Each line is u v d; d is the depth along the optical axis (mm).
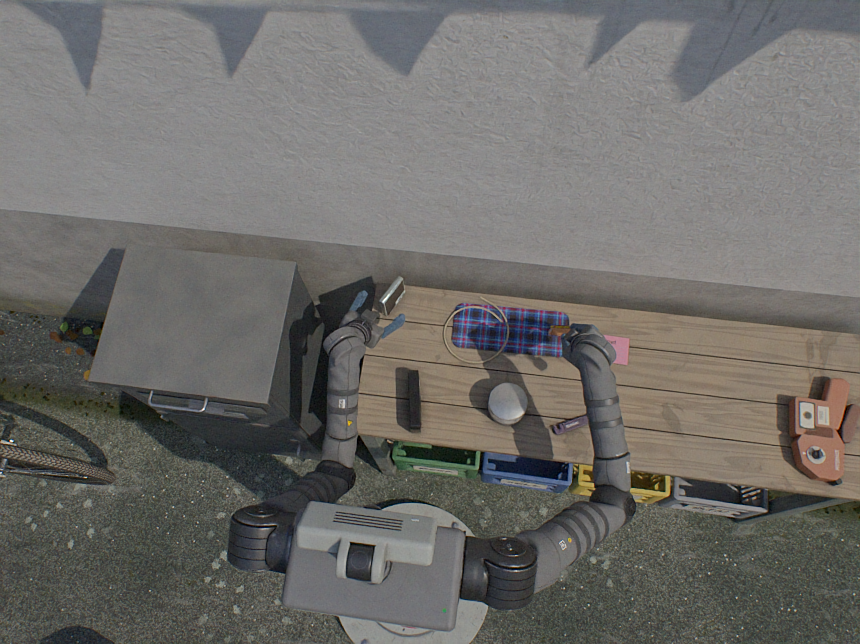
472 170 1487
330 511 1172
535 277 1932
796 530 2486
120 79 1367
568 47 1122
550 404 1883
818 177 1342
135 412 2780
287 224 1846
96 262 2299
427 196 1612
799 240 1561
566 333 1897
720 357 1907
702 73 1133
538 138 1353
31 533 2637
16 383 2858
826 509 2503
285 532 1347
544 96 1239
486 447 1853
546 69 1175
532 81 1207
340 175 1581
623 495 1557
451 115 1325
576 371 1911
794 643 2362
